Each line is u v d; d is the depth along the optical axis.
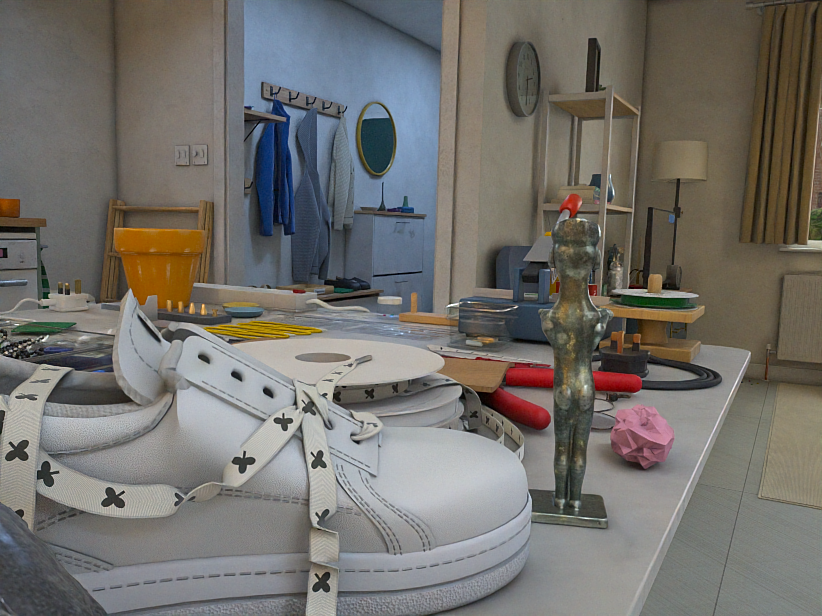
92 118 3.313
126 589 0.236
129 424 0.226
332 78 4.924
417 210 6.159
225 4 3.042
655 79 4.783
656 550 0.327
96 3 3.282
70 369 0.269
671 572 1.935
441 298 2.664
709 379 0.698
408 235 5.568
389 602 0.258
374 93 5.407
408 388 0.447
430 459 0.275
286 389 0.258
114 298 3.433
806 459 2.940
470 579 0.270
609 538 0.338
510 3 2.679
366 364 0.442
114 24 3.369
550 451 0.470
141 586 0.238
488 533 0.273
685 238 4.784
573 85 3.456
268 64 4.340
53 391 0.270
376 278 5.200
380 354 0.479
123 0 3.327
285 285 4.659
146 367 0.236
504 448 0.301
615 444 0.447
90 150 3.317
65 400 0.274
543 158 3.046
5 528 0.142
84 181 3.303
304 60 4.640
